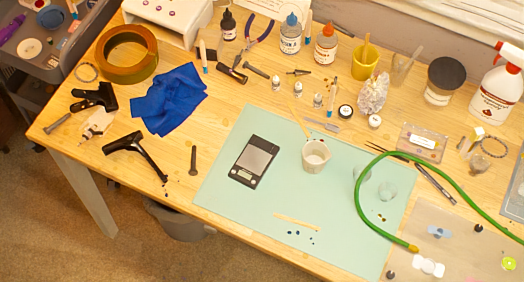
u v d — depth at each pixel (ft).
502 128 5.208
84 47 5.927
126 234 7.422
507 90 4.792
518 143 5.141
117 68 5.289
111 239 7.394
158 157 5.101
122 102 5.346
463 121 5.241
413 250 4.612
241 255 7.296
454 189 4.954
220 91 5.391
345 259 4.690
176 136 5.190
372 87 4.991
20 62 5.764
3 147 7.771
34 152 7.935
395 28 5.374
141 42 5.583
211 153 5.115
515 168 5.021
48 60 5.950
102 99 5.247
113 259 7.281
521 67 4.585
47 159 7.888
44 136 5.198
